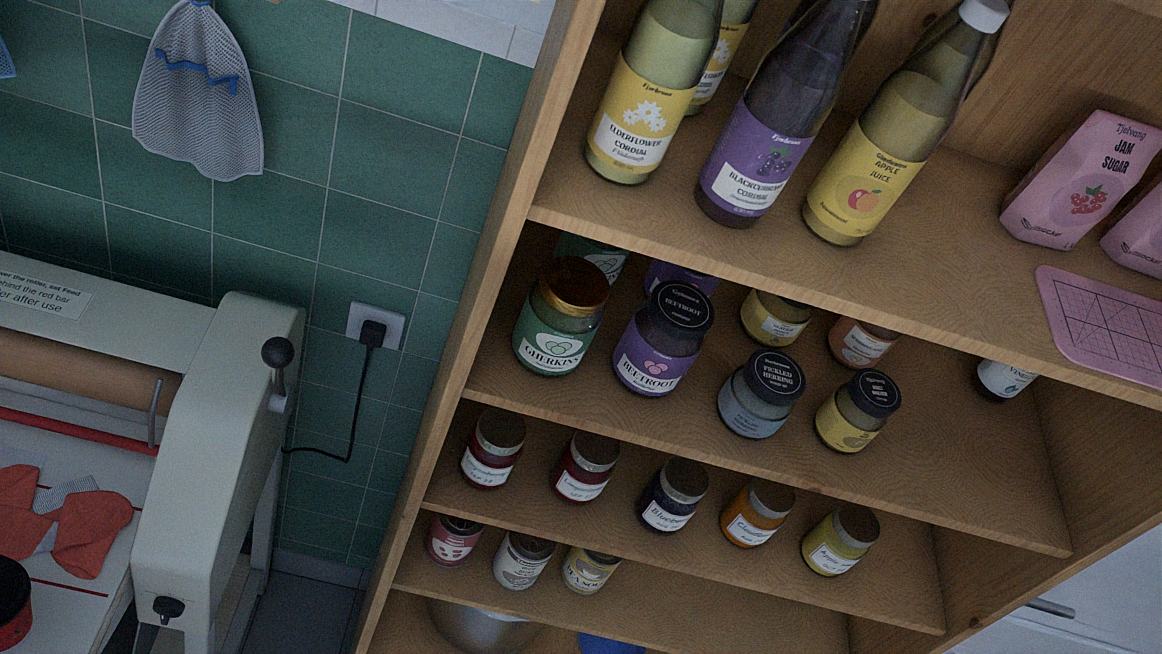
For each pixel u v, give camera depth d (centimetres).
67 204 131.4
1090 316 94.3
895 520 141.9
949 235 96.0
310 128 116.6
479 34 103.4
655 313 99.0
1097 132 90.2
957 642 131.8
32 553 115.3
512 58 105.3
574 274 98.5
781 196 91.5
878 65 100.0
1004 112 102.7
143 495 124.6
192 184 126.0
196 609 125.2
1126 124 90.2
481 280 87.8
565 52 67.1
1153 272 101.8
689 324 99.1
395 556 130.1
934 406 121.3
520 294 111.6
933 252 93.4
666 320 98.5
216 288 141.7
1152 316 97.6
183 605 123.8
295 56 108.8
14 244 139.0
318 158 120.2
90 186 128.3
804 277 85.0
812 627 156.6
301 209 127.3
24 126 121.4
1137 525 105.1
